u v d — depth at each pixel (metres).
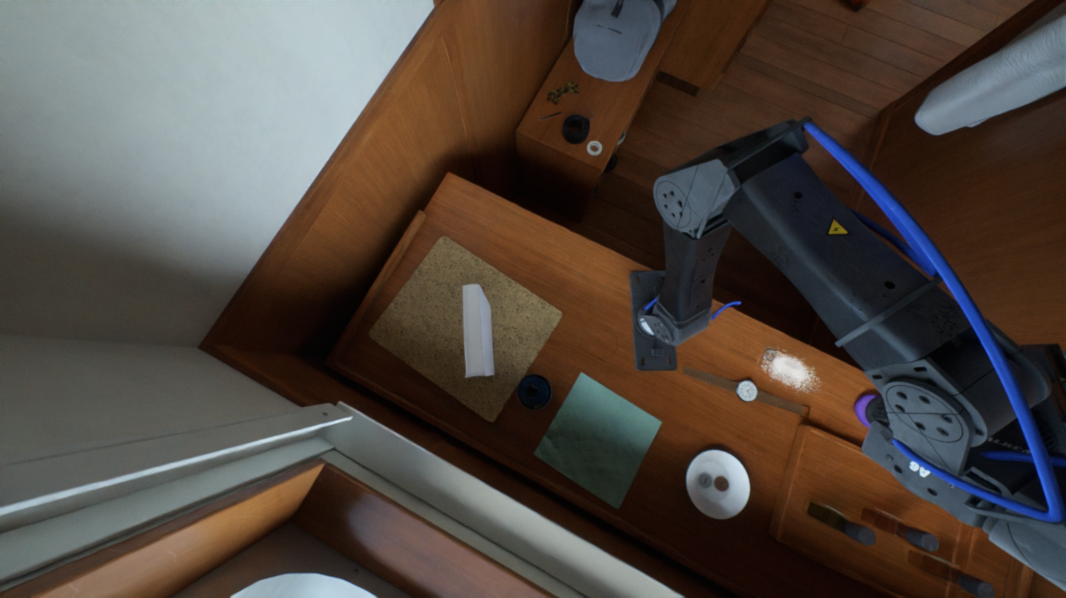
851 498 0.654
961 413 0.238
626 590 0.384
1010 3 1.914
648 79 1.282
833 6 1.910
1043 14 1.191
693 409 0.690
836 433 0.681
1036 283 0.863
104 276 0.360
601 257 0.752
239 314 0.521
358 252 0.744
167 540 0.211
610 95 1.269
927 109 1.230
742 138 0.365
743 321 0.724
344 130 0.558
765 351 0.706
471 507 0.401
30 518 0.173
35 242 0.304
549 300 0.733
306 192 0.542
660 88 1.807
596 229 1.655
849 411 0.689
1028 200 0.966
